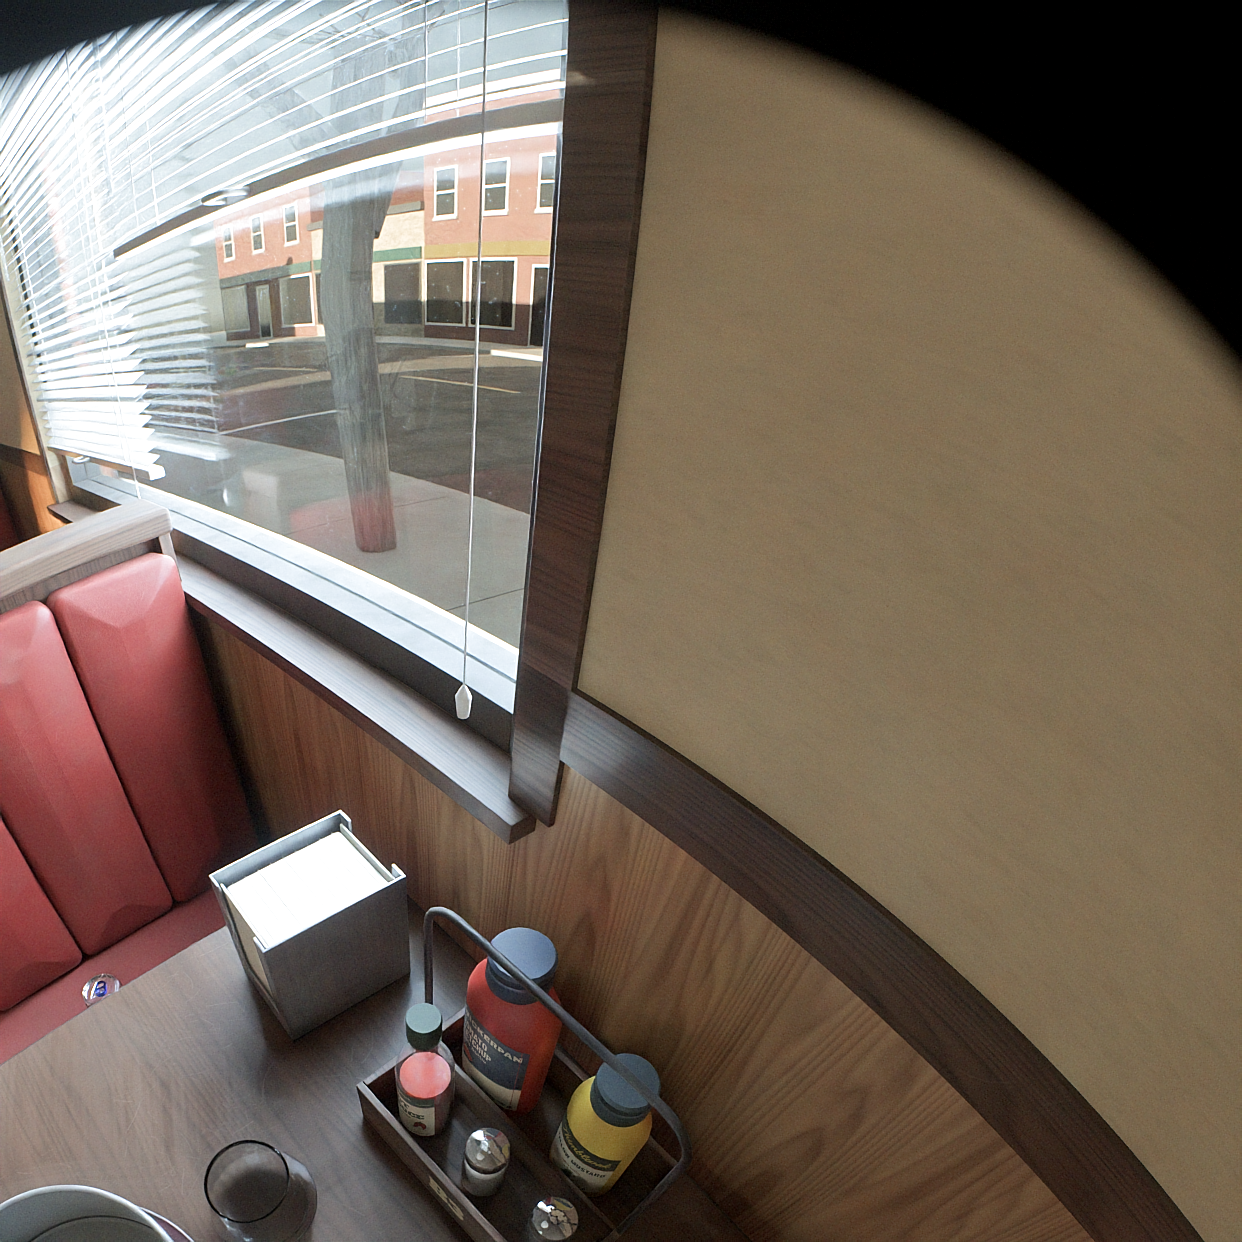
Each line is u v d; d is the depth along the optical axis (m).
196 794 1.016
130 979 1.054
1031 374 0.120
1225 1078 0.185
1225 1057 0.183
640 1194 0.570
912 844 0.293
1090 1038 0.248
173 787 0.982
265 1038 0.661
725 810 0.380
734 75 0.091
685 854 0.438
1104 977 0.230
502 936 0.466
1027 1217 0.324
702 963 0.484
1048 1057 0.275
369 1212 0.570
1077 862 0.220
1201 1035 0.192
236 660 0.888
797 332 0.176
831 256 0.139
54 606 0.714
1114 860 0.203
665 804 0.419
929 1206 0.398
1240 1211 0.190
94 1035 0.661
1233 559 0.100
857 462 0.201
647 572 0.328
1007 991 0.282
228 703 1.015
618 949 0.562
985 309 0.114
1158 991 0.206
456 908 0.769
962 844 0.268
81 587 0.719
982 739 0.232
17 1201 0.490
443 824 0.686
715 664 0.332
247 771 1.126
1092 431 0.117
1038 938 0.254
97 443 0.858
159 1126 0.609
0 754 0.774
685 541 0.296
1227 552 0.101
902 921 0.322
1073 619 0.169
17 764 0.797
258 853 0.596
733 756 0.360
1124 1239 0.257
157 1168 0.586
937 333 0.135
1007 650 0.200
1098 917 0.221
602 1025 0.649
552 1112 0.613
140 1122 0.610
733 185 0.138
